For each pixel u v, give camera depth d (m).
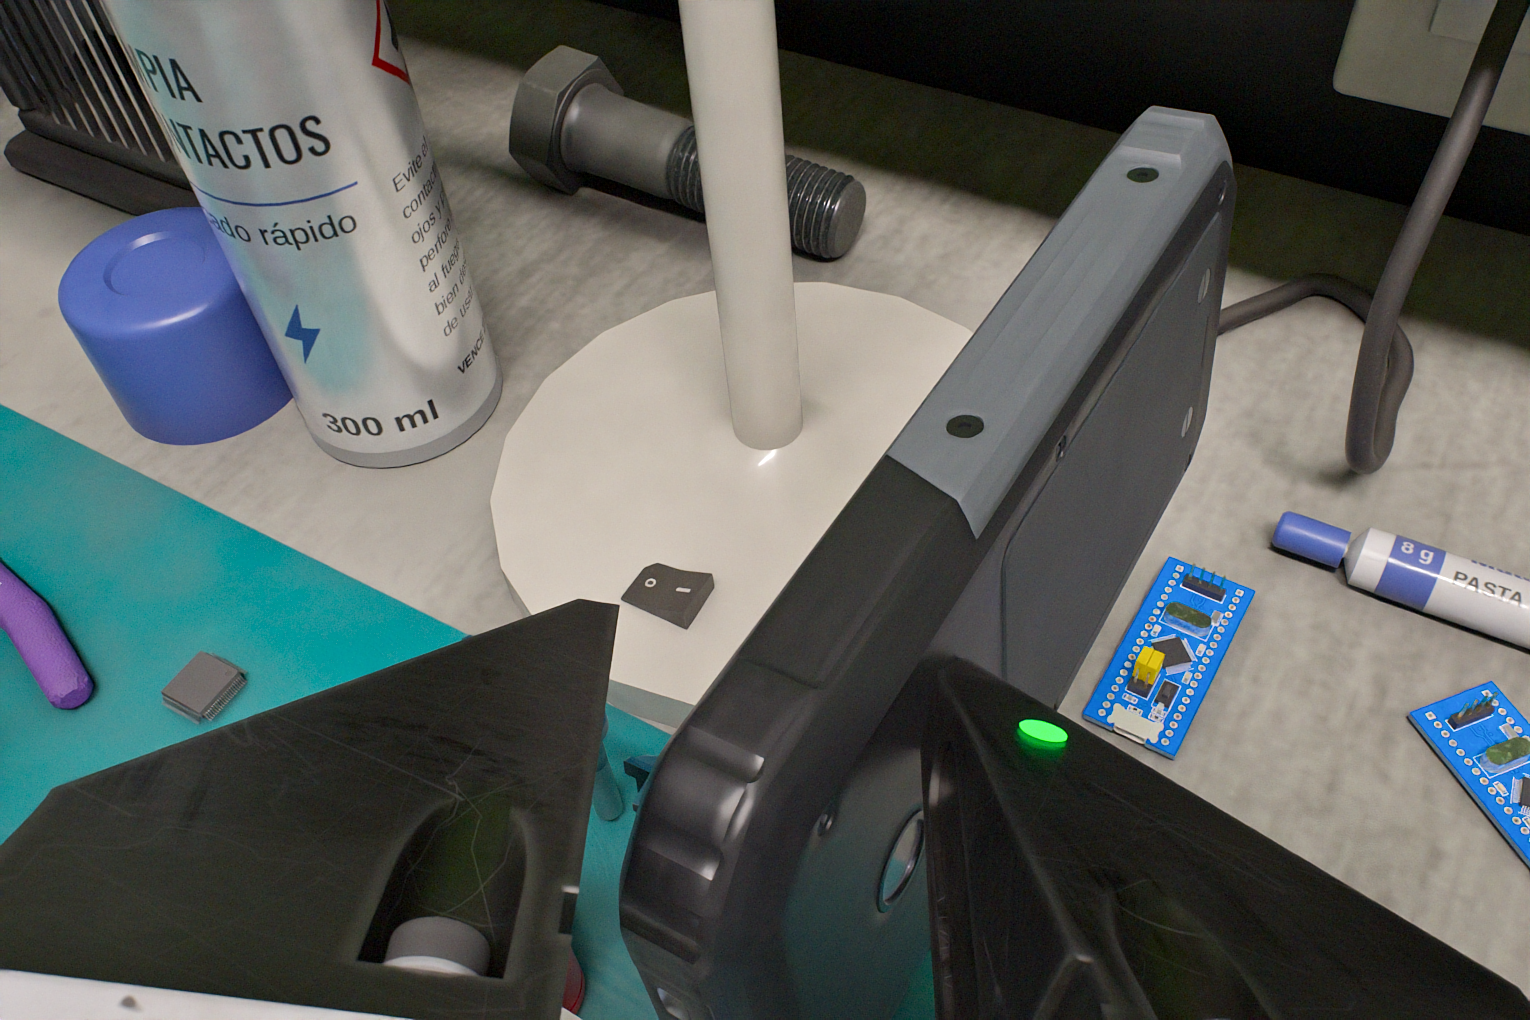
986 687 0.123
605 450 0.349
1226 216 0.173
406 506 0.366
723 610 0.314
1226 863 0.096
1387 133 0.422
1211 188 0.163
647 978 0.115
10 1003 0.059
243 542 0.361
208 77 0.280
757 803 0.105
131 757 0.317
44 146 0.476
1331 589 0.326
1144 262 0.151
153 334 0.357
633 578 0.322
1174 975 0.085
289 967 0.066
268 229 0.311
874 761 0.117
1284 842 0.285
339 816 0.080
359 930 0.070
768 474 0.329
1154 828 0.100
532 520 0.339
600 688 0.106
